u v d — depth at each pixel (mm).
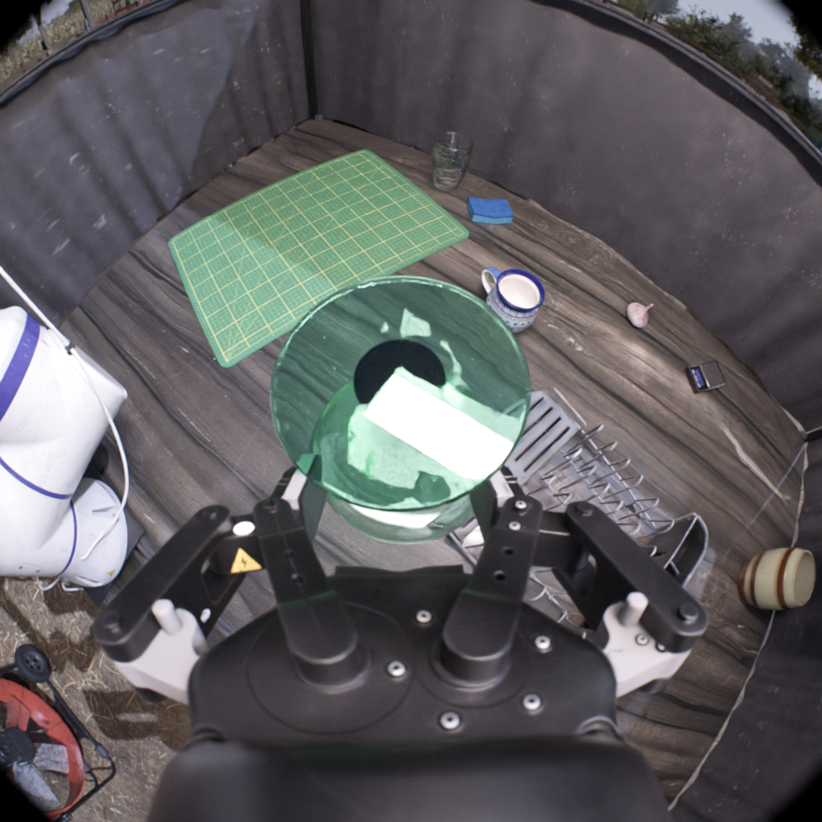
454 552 550
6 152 263
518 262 757
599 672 50
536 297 626
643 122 491
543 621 65
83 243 576
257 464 570
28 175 342
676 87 382
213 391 605
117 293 662
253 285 682
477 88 633
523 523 98
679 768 388
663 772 390
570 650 56
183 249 709
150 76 430
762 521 598
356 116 886
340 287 693
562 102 565
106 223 604
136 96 446
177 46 422
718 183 478
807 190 331
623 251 795
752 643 493
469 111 700
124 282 673
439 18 502
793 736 232
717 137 407
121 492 525
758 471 641
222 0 395
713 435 660
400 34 572
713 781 319
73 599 1019
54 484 302
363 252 727
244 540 97
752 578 501
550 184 766
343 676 51
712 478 625
